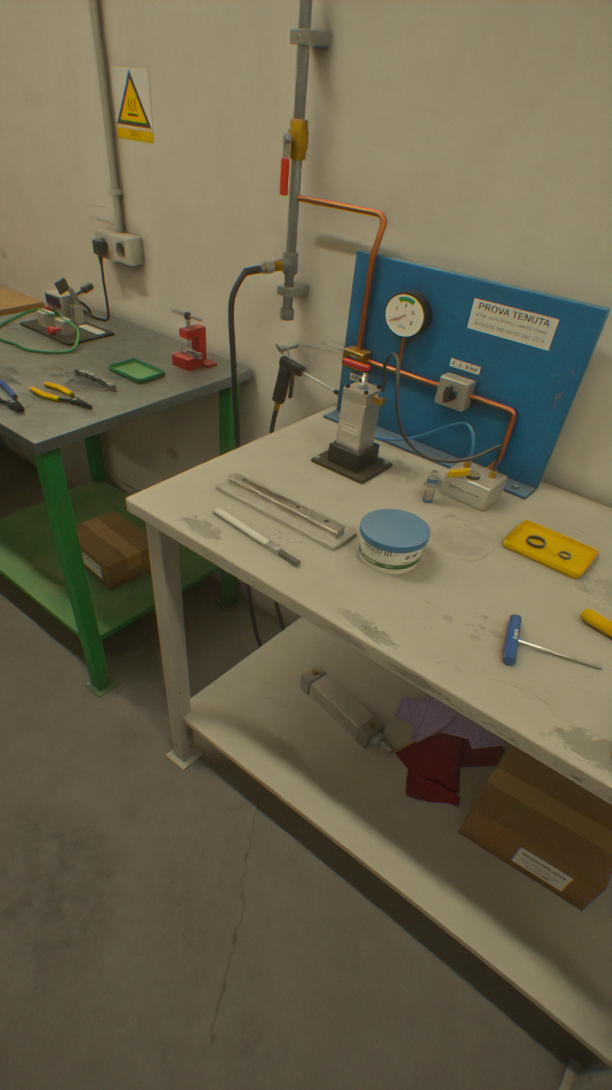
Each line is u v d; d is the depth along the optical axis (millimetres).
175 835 1450
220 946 1269
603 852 1149
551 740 706
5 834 1425
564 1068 1148
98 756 1605
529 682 775
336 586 900
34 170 1731
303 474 1149
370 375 1267
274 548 947
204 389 1455
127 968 1228
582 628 861
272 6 1087
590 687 774
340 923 1318
